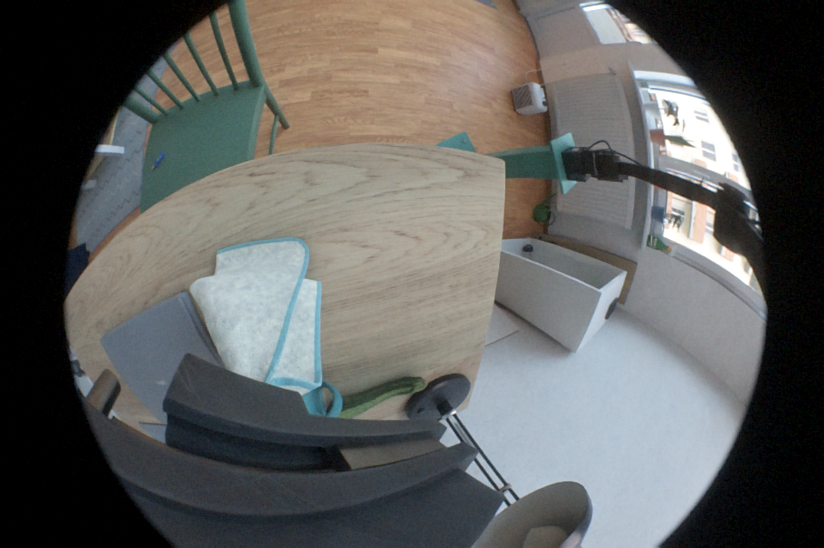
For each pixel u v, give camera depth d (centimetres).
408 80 60.6
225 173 11.1
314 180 15.9
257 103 21.2
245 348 7.9
